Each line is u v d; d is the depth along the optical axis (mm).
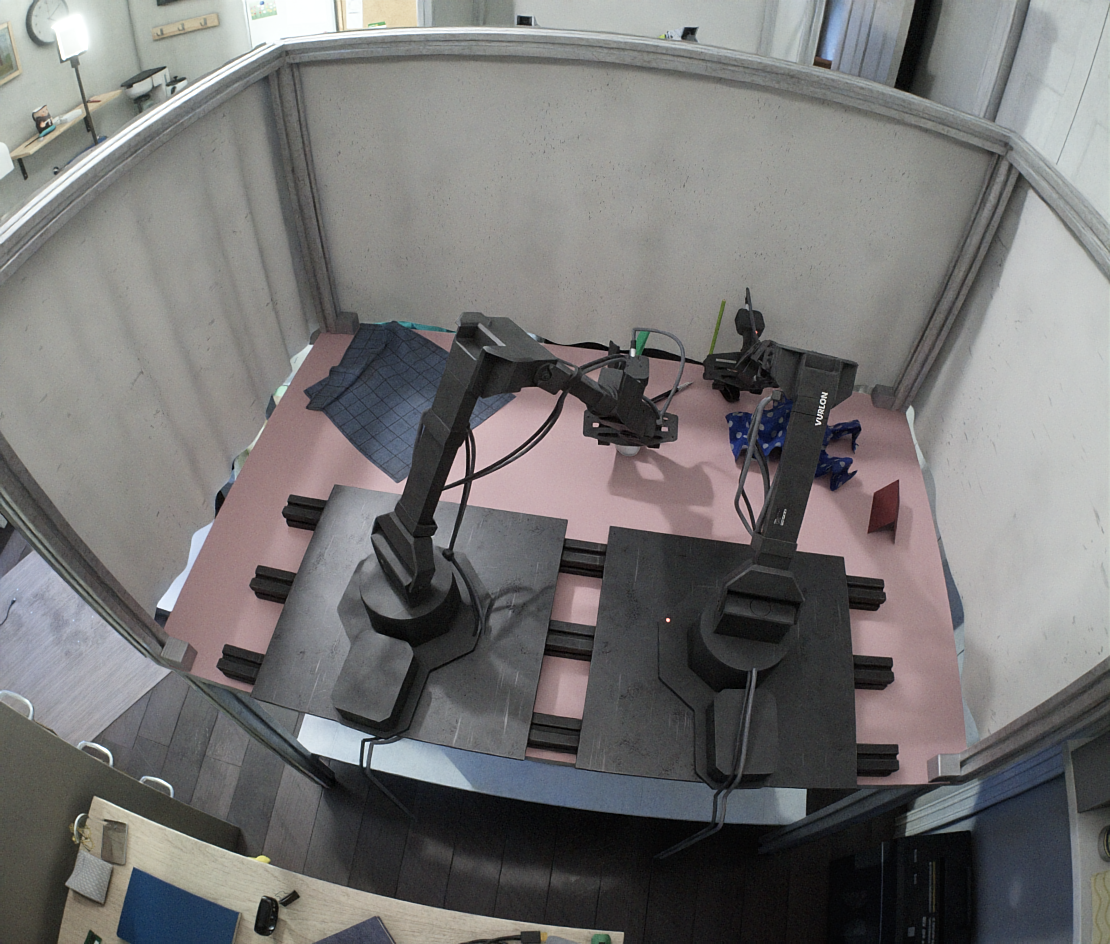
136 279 739
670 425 1033
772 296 1175
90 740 1549
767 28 1936
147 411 813
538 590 923
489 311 1307
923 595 978
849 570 1009
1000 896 953
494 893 1419
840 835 1508
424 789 1592
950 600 1583
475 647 863
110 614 736
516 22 1632
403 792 1582
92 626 1797
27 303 543
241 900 777
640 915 1388
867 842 1487
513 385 636
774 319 1217
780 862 1469
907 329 1161
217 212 904
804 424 697
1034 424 793
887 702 860
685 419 1212
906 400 1229
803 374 683
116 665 1722
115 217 661
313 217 1118
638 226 1102
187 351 901
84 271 627
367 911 794
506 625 886
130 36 2366
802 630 890
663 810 1366
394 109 981
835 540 1047
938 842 1127
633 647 871
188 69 2595
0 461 504
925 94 1729
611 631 886
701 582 939
